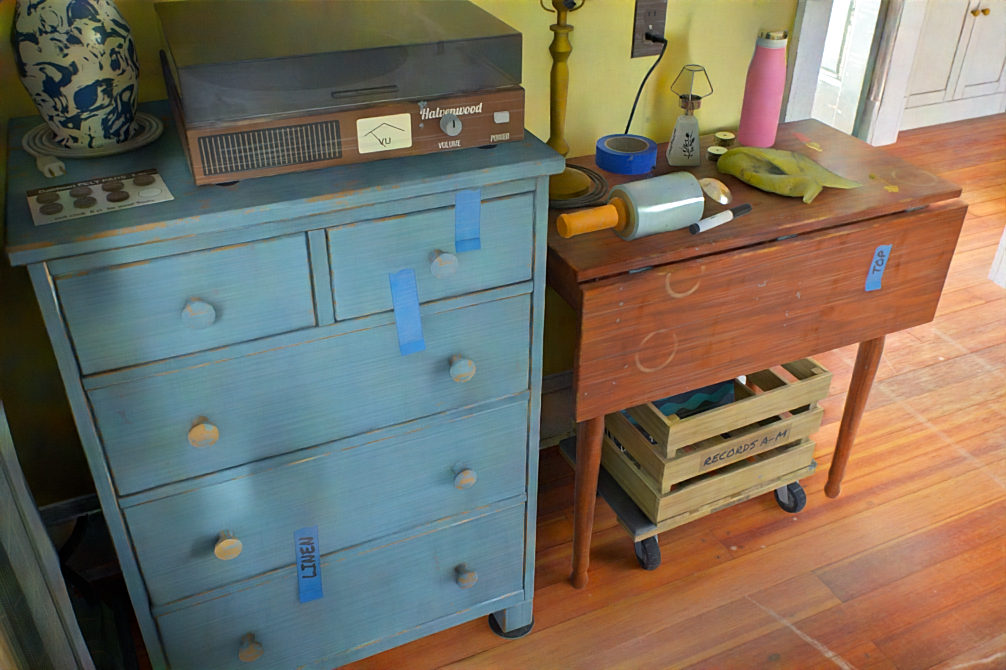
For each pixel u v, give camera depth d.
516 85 1.159
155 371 1.110
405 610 1.524
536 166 1.170
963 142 3.887
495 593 1.601
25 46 1.099
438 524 1.453
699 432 1.656
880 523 1.941
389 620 1.519
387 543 1.426
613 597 1.764
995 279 2.837
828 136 1.814
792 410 1.877
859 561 1.849
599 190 1.560
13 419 1.588
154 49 1.385
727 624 1.711
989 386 2.371
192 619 1.336
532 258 1.272
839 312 1.599
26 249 0.957
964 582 1.804
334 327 1.186
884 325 1.674
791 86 1.917
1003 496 2.016
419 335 1.249
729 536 1.905
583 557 1.729
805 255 1.487
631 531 1.754
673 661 1.640
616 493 1.827
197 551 1.276
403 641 1.562
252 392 1.183
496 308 1.282
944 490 2.031
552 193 1.533
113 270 1.025
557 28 1.429
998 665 1.638
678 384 1.515
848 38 3.634
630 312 1.386
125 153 1.177
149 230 1.001
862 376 1.819
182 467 1.196
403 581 1.486
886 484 2.046
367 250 1.149
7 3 1.275
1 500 0.850
